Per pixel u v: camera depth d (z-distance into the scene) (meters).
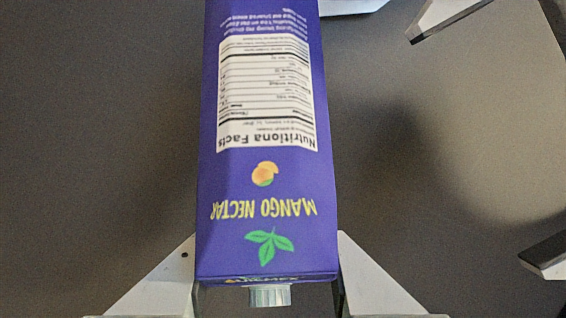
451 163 0.378
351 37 0.367
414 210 0.373
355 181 0.366
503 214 0.384
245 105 0.143
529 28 0.389
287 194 0.131
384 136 0.370
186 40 0.349
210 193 0.138
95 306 0.338
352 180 0.366
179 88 0.348
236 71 0.149
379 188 0.369
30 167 0.332
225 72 0.151
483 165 0.382
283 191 0.131
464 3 0.131
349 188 0.366
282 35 0.155
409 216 0.372
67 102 0.336
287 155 0.136
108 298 0.339
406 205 0.372
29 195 0.332
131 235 0.342
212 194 0.137
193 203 0.348
